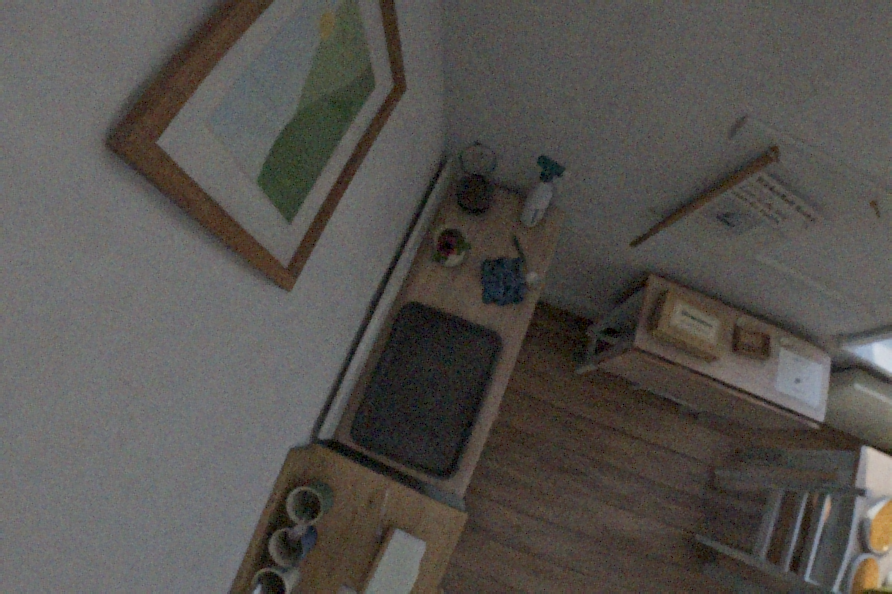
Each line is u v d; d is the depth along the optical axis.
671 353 1.142
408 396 1.023
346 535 0.890
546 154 1.015
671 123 0.742
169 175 0.283
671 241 1.109
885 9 0.334
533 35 0.700
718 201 0.828
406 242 1.163
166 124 0.261
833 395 1.247
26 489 0.245
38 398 0.247
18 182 0.190
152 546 0.445
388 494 0.918
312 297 0.701
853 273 0.813
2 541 0.222
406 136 0.838
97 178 0.248
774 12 0.444
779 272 0.940
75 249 0.250
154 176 0.269
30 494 0.250
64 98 0.199
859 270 0.791
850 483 0.972
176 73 0.250
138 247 0.311
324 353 0.856
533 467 1.737
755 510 1.588
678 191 0.912
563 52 0.708
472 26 0.736
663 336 1.133
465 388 1.022
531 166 1.089
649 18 0.564
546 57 0.736
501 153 1.091
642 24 0.580
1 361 0.210
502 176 1.192
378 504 0.911
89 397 0.300
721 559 1.532
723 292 1.214
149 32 0.237
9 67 0.156
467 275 1.123
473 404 1.008
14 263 0.204
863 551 0.873
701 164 0.799
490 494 1.711
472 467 0.966
